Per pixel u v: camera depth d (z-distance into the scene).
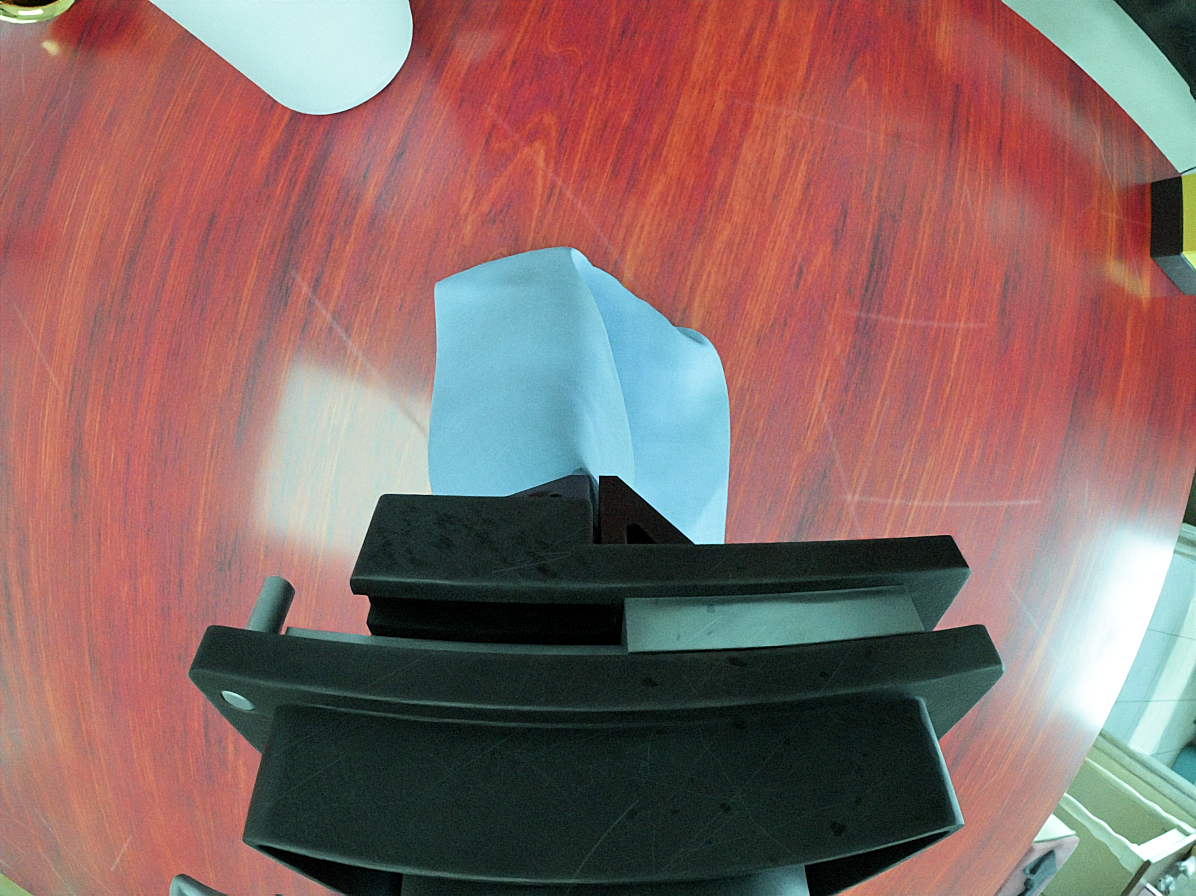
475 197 0.218
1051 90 0.247
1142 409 0.288
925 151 0.241
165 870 0.238
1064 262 0.262
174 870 0.239
